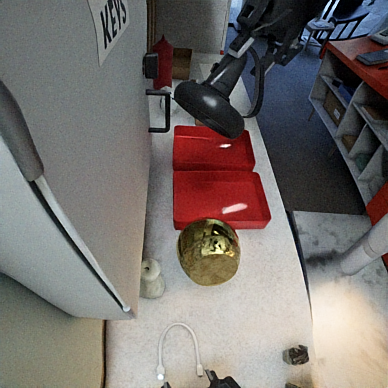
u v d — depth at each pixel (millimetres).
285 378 428
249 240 618
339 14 4083
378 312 668
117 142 162
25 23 52
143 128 310
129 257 216
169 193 684
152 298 512
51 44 60
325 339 613
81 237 98
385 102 1648
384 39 1721
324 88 2225
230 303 525
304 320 509
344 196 1938
